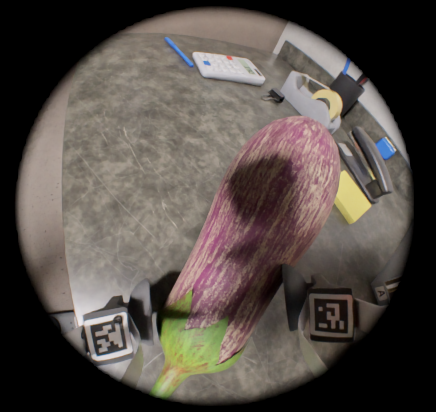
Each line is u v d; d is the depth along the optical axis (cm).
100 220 15.0
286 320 15.4
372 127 38.5
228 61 35.0
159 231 16.1
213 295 9.7
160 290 13.9
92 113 20.4
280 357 13.7
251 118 29.3
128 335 7.0
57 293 63.7
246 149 14.0
